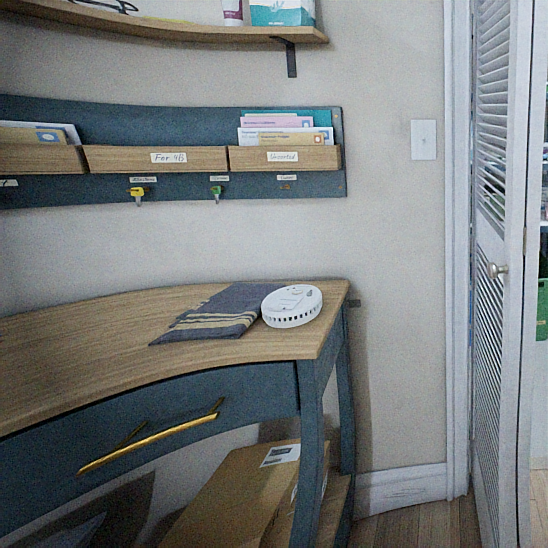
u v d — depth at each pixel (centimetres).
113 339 78.5
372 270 102.7
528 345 75.6
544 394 157.6
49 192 90.7
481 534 108.3
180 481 107.7
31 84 88.0
